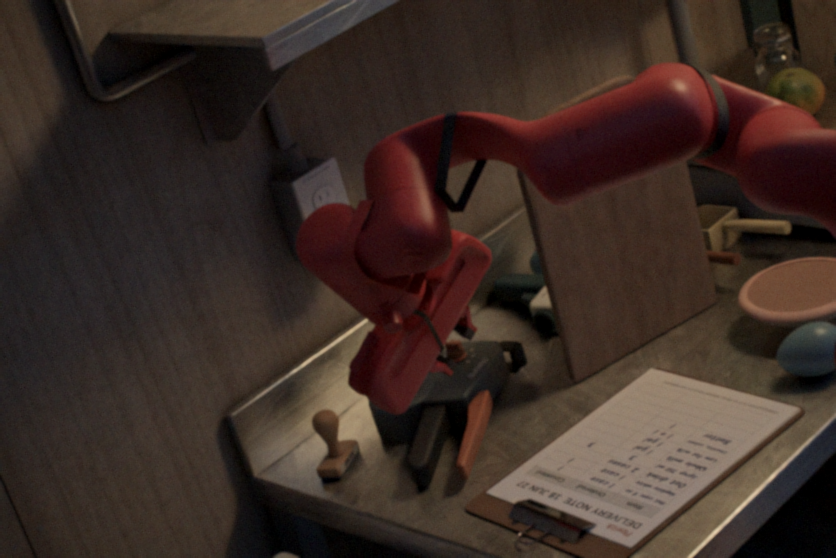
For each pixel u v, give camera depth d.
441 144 1.610
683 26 2.383
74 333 1.849
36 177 1.791
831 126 2.246
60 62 1.794
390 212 1.585
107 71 1.836
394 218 1.579
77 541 1.887
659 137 1.519
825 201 1.492
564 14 2.342
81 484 1.881
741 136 1.591
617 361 2.054
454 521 1.836
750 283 2.041
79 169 1.827
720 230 2.229
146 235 1.899
